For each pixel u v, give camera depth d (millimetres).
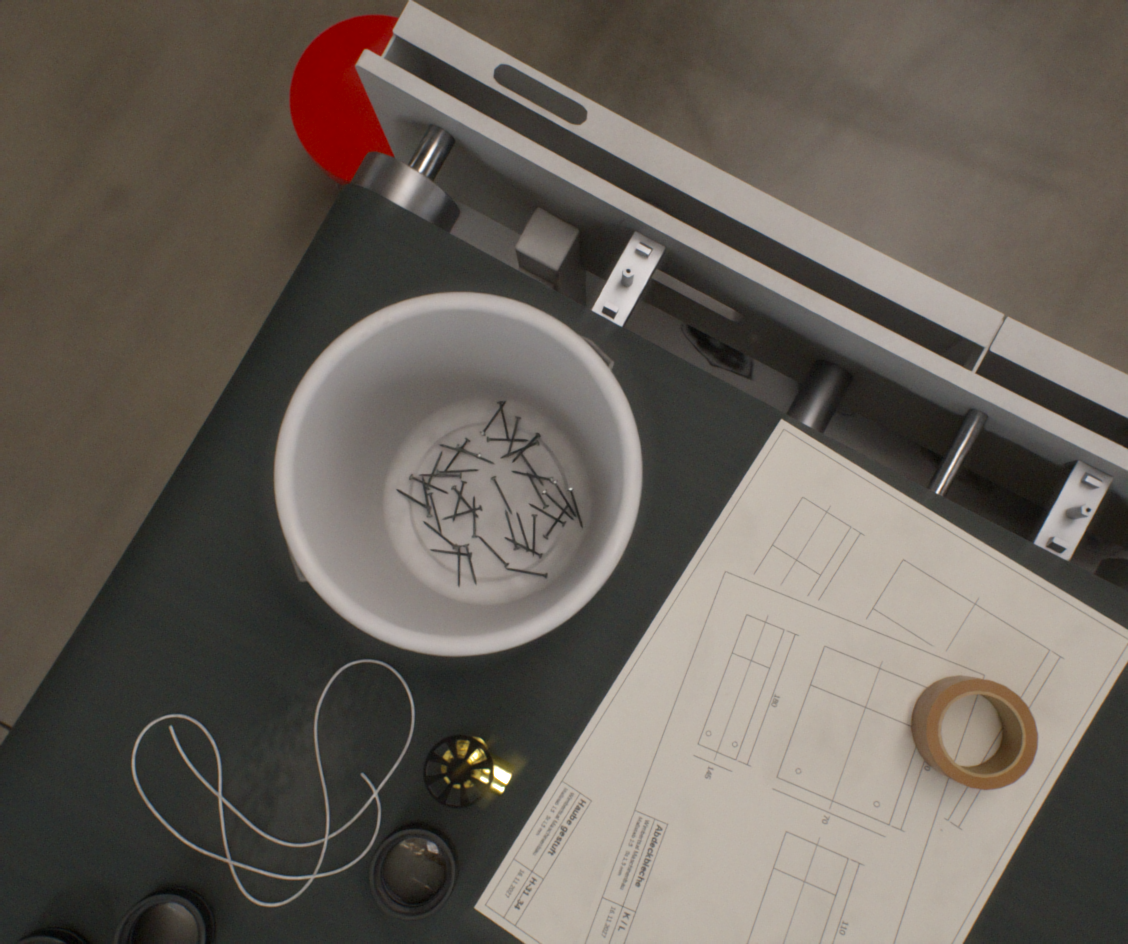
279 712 1156
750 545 1170
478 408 1184
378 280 1202
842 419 1729
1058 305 2060
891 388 1303
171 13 2127
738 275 1209
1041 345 1241
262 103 2110
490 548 1162
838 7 2121
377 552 1085
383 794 1147
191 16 2126
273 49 2120
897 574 1166
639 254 1242
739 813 1141
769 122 2100
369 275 1203
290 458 905
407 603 1006
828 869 1136
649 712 1153
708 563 1168
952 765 1096
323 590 892
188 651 1163
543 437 1181
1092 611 1161
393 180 1218
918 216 2079
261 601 1168
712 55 2114
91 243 2084
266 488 1180
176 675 1161
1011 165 2087
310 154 1802
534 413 1180
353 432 1028
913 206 2081
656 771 1146
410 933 1133
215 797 1148
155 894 1100
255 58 2118
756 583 1165
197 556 1173
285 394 1190
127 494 2037
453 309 918
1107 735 1149
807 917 1131
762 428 1183
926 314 1244
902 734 1149
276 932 1134
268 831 1144
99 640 1169
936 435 1386
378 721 1154
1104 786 1144
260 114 2108
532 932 1132
